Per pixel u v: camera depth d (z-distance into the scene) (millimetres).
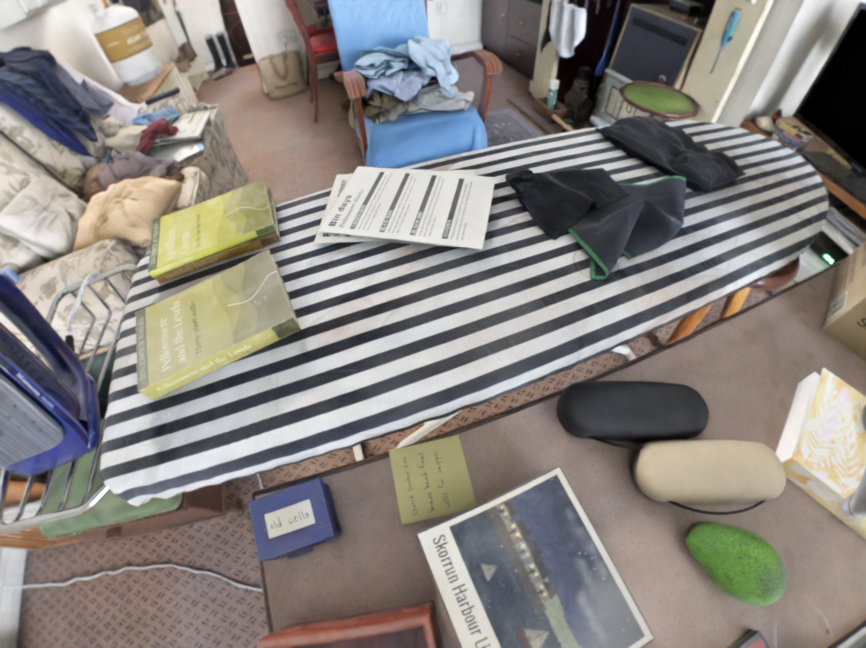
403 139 1478
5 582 728
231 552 870
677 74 1262
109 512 621
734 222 429
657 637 229
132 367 351
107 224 856
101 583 801
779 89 1030
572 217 435
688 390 320
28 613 728
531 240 423
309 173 1923
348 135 2156
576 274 387
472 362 333
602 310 357
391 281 398
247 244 435
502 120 2148
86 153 1114
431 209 449
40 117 942
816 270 1024
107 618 746
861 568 225
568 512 246
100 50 1816
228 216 451
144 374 317
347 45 1638
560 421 336
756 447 280
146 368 321
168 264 409
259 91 2829
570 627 200
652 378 367
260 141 2226
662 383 331
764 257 387
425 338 353
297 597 268
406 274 403
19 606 735
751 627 220
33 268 845
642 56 1390
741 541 225
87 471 673
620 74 1540
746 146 550
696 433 299
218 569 842
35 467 295
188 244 426
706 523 256
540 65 2161
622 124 530
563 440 338
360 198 473
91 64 1713
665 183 452
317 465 1013
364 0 1541
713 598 239
